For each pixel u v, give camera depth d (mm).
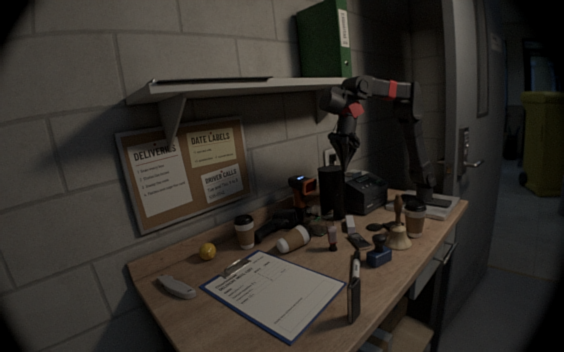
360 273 678
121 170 716
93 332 700
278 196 1133
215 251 830
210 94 757
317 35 1008
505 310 1444
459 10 946
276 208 1106
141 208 747
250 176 1019
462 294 1506
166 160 779
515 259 1892
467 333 1364
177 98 642
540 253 1874
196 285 710
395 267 681
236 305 610
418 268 664
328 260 755
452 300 1389
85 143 647
